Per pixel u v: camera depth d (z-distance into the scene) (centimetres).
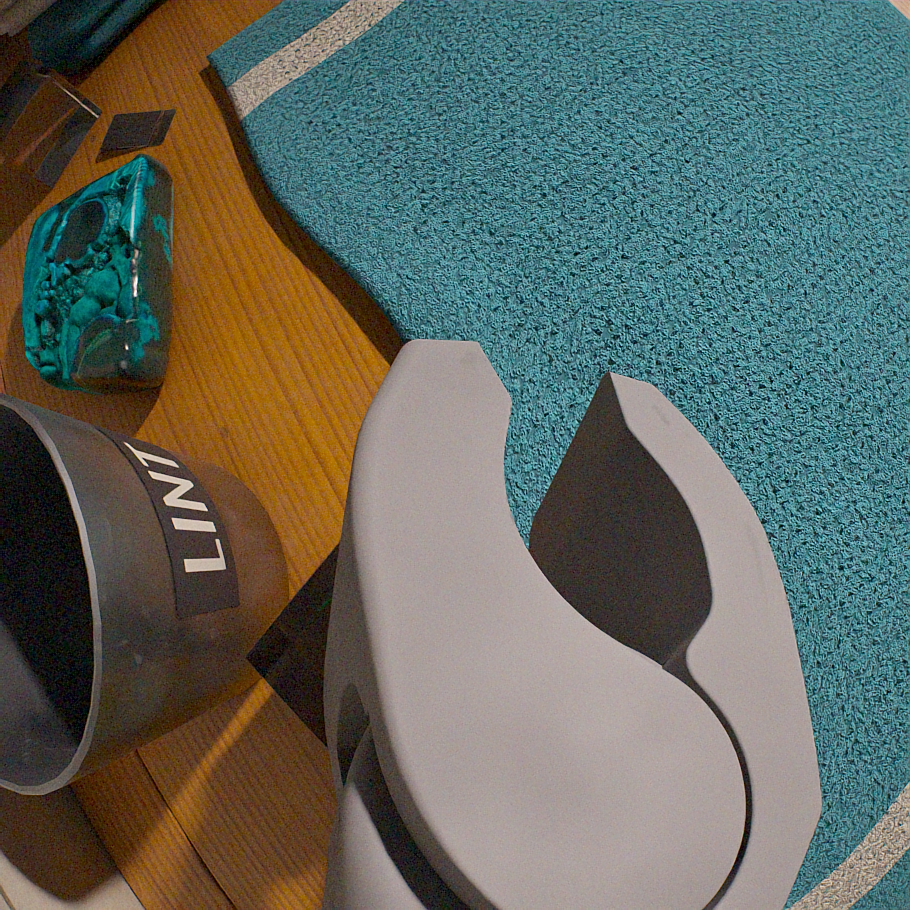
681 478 11.6
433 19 28.3
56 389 30.1
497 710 7.5
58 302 26.5
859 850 19.7
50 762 15.8
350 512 9.4
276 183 28.2
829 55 24.4
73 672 22.5
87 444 16.2
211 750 25.9
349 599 9.3
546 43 27.0
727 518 11.0
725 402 23.5
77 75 34.2
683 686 8.3
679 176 25.0
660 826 6.8
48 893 20.5
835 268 23.4
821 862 20.0
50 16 29.5
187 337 28.7
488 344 25.3
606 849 6.5
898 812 19.6
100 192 26.5
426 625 8.1
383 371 26.6
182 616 17.3
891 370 22.4
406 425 11.0
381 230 26.8
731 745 7.8
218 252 29.0
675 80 25.6
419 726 7.2
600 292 24.9
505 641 8.3
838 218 23.6
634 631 12.3
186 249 29.4
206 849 25.3
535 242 25.7
